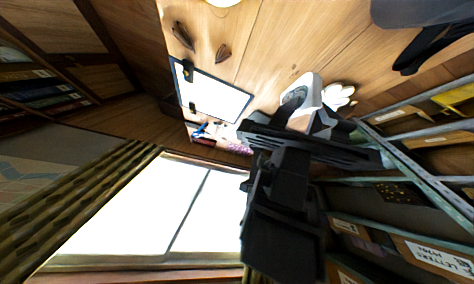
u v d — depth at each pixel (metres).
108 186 0.613
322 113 0.117
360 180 0.778
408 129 0.911
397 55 0.232
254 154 0.503
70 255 0.483
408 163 0.626
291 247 0.059
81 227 0.497
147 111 1.088
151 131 0.960
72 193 0.518
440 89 0.661
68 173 0.564
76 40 0.633
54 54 0.589
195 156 0.966
